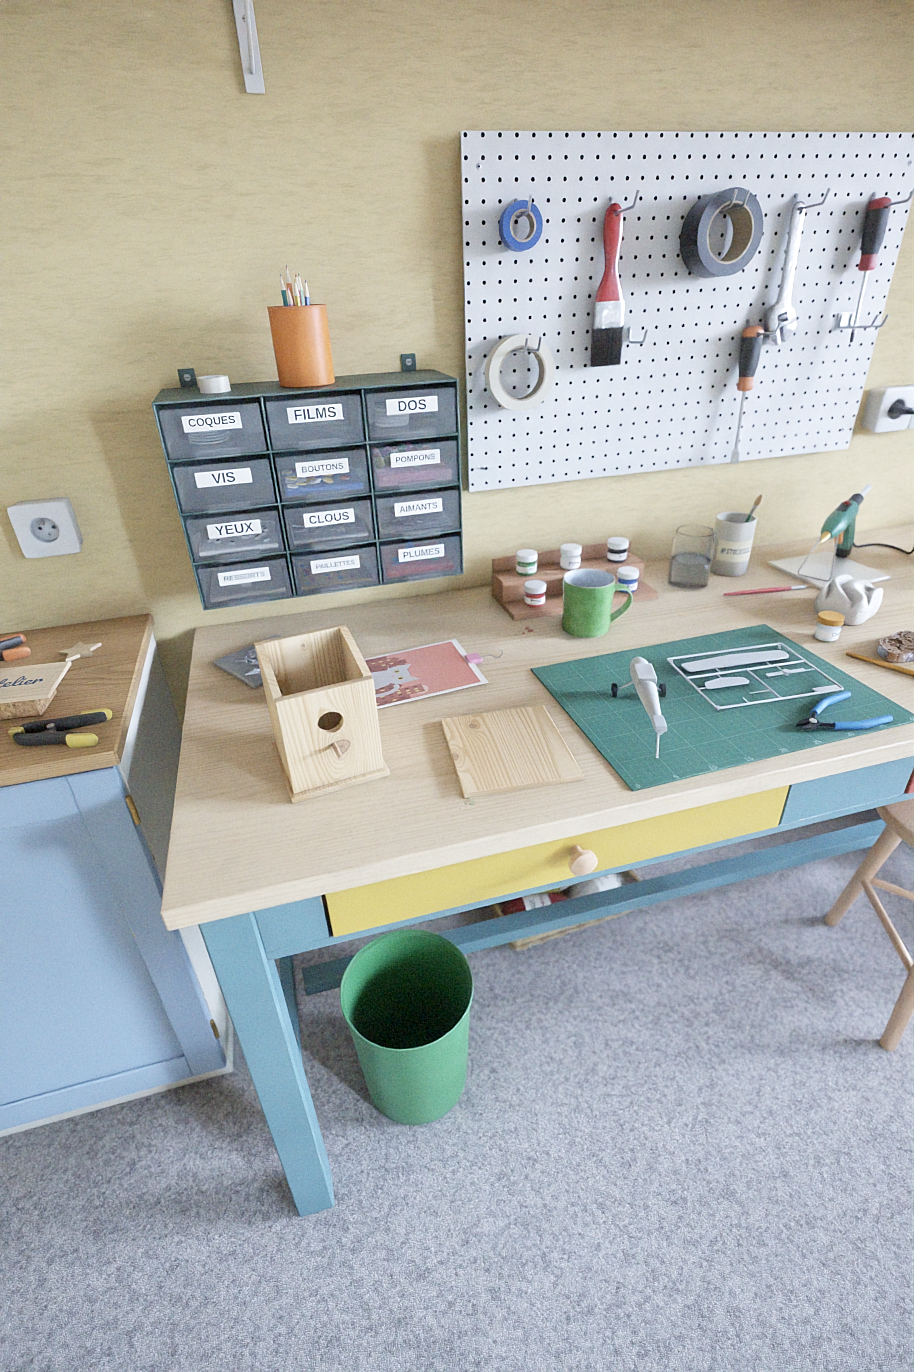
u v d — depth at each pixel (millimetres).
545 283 1049
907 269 1223
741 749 823
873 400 1321
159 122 856
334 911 742
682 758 812
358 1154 1121
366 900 747
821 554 1357
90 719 853
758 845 1685
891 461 1423
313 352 926
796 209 1080
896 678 955
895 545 1400
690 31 960
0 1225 1055
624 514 1313
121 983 1006
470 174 953
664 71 975
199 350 989
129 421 1010
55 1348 929
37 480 1016
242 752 863
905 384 1340
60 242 888
